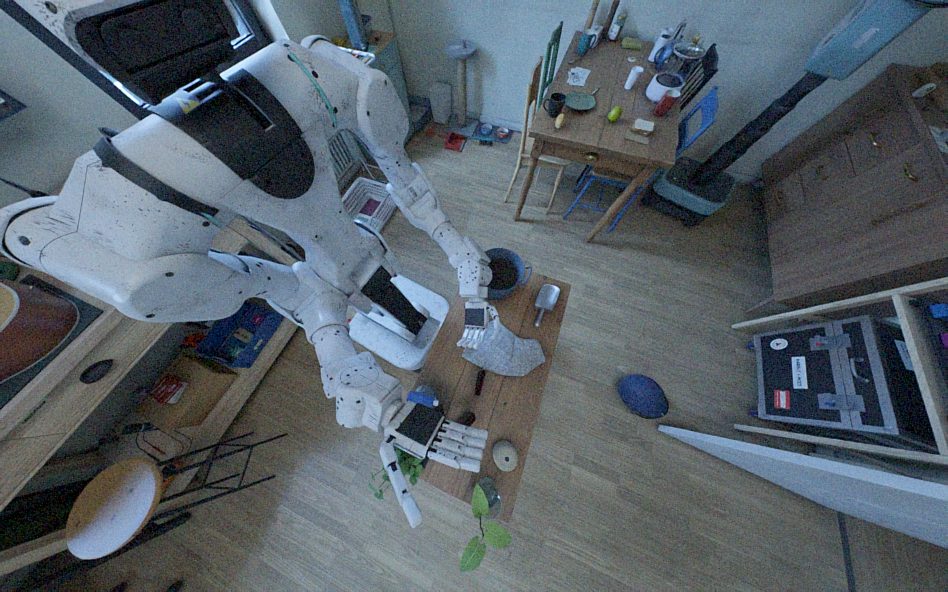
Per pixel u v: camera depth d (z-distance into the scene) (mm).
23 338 626
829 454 1244
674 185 1741
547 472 1278
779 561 1126
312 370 1508
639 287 1693
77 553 722
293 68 272
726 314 1603
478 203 2025
